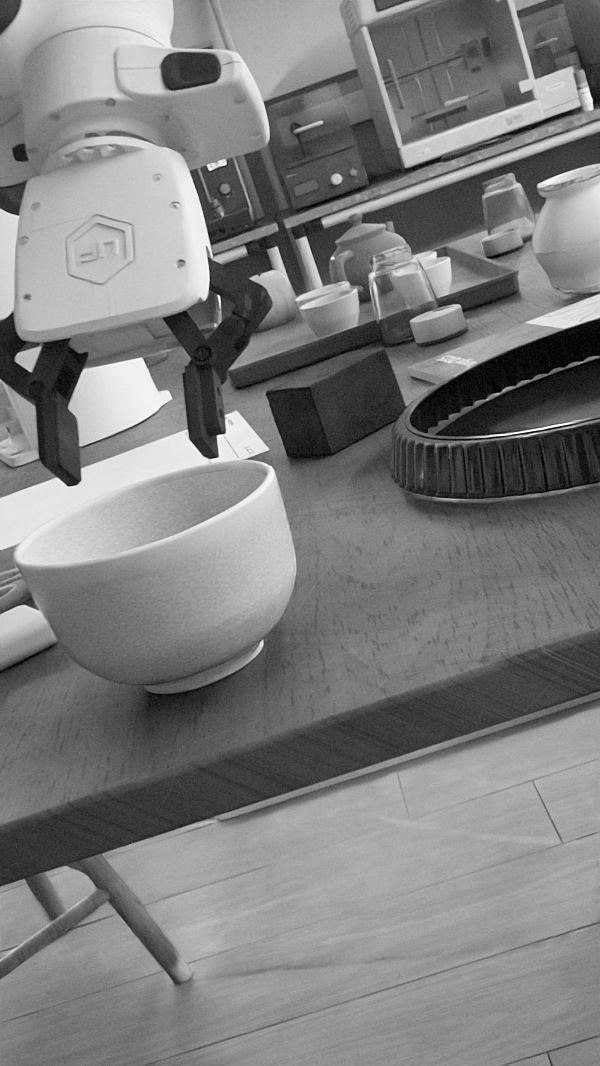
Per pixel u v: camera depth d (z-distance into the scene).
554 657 0.486
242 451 1.002
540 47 3.664
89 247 0.667
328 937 1.679
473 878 1.694
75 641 0.545
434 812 1.884
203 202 3.565
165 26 0.729
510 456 0.665
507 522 0.635
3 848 0.500
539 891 1.620
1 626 0.695
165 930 1.827
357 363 0.902
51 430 0.654
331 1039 1.487
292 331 1.539
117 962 1.791
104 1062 1.589
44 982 1.805
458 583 0.579
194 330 0.655
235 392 1.283
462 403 0.885
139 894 1.947
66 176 0.684
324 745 0.492
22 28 0.711
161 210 0.664
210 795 0.497
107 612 0.525
